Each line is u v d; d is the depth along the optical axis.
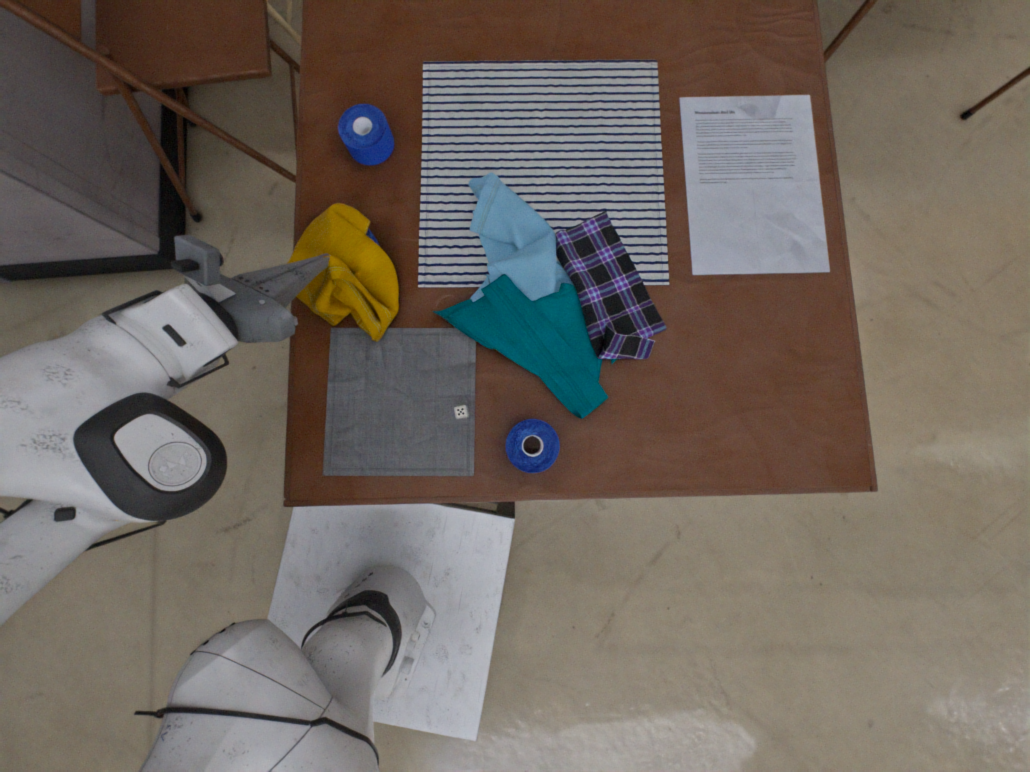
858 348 0.609
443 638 0.733
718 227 0.629
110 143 1.143
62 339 0.330
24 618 1.243
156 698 1.218
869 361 1.336
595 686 1.222
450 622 0.736
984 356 1.338
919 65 1.459
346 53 0.663
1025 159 1.418
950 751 1.203
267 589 1.253
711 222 0.630
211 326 0.357
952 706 1.217
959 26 1.477
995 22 1.479
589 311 0.596
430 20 0.670
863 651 1.234
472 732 0.715
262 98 1.443
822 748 1.203
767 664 1.230
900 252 1.379
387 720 0.717
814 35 0.667
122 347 0.342
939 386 1.327
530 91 0.654
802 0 0.675
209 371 0.395
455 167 0.639
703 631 1.240
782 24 0.670
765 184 0.637
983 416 1.316
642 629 1.241
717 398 0.599
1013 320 1.352
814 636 1.239
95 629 1.240
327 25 0.669
